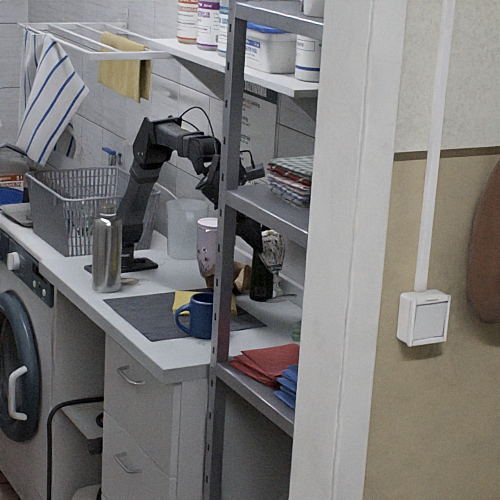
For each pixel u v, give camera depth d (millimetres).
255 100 3286
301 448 2089
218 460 2757
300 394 2077
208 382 2749
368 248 1909
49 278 3309
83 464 3596
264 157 3269
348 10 1853
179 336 2876
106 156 4260
